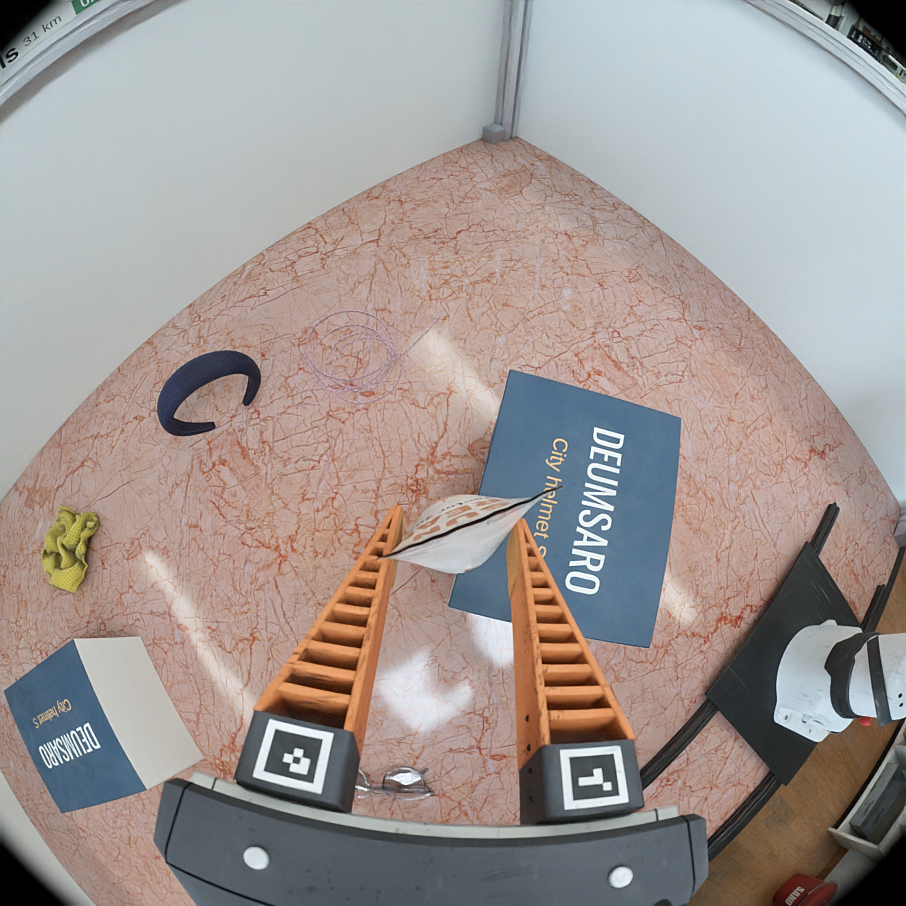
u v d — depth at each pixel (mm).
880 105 195
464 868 60
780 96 328
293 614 497
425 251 686
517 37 556
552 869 59
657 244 709
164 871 325
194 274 619
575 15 460
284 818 65
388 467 562
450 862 61
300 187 638
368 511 542
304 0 330
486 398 595
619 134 627
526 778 99
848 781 858
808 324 567
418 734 449
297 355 618
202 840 54
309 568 517
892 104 175
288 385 601
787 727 398
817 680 356
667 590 506
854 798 803
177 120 380
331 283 664
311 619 496
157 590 498
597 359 618
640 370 613
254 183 566
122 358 616
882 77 150
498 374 607
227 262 655
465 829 80
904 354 404
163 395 455
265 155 535
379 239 697
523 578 154
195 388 460
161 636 476
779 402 601
